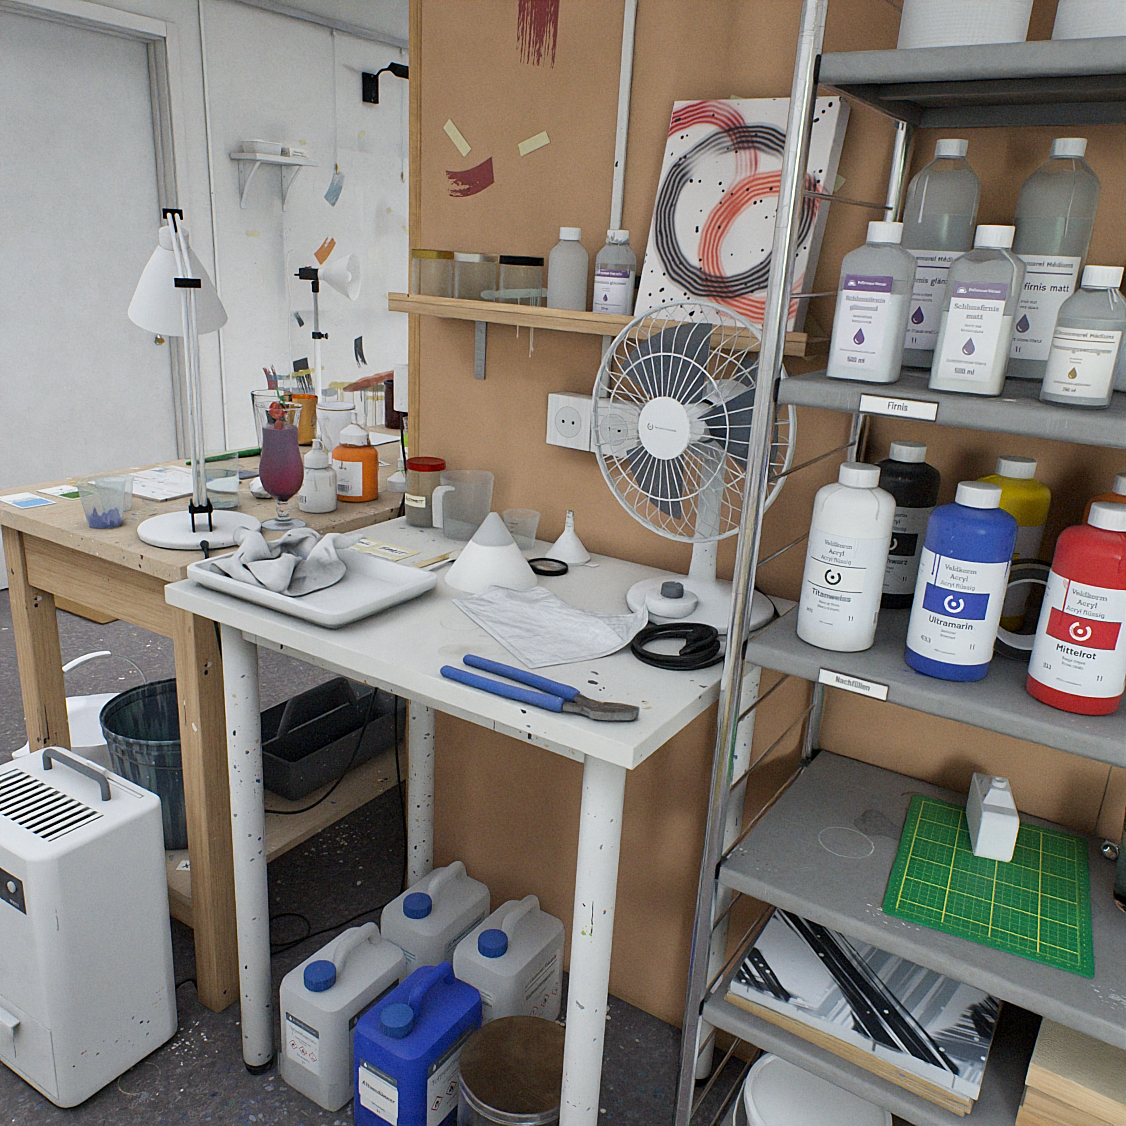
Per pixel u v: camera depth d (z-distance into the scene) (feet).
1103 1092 3.595
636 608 4.620
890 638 3.879
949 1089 3.839
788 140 3.225
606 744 3.507
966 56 2.911
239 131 13.561
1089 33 2.954
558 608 4.538
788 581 5.000
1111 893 4.055
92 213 12.362
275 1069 5.678
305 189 14.699
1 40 11.113
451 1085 5.275
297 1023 5.360
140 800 5.340
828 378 3.525
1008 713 3.301
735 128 4.450
